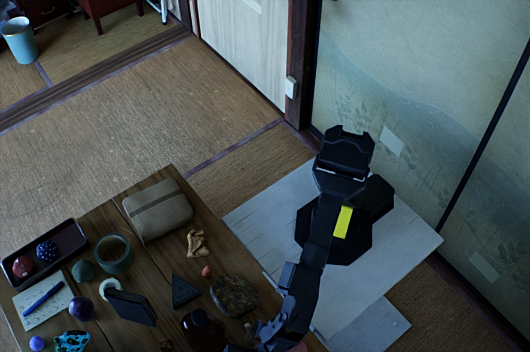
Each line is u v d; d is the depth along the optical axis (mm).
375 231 1301
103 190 2208
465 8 1302
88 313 1087
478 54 1349
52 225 2098
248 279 1200
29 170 2280
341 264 1241
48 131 2426
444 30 1410
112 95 2568
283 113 2474
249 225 1317
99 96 2566
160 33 2870
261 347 884
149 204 1284
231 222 1323
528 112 1259
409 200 2020
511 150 1379
